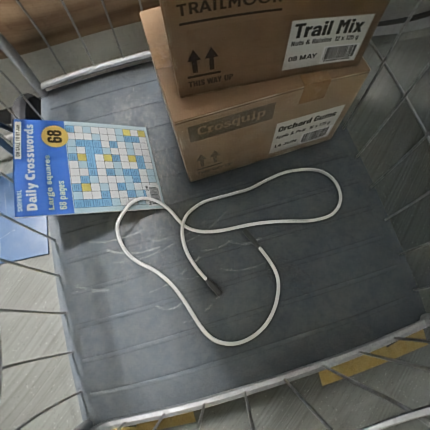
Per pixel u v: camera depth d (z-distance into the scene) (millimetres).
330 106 553
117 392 533
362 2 358
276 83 471
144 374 544
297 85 470
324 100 528
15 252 784
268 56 423
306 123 584
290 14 360
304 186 655
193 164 589
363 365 700
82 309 580
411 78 962
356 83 507
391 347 711
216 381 540
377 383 685
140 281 596
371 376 691
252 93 466
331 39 414
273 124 548
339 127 699
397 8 996
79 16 657
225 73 436
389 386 682
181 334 564
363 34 413
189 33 358
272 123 544
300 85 470
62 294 589
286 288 589
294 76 475
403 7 999
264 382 506
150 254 612
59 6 623
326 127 627
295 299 582
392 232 622
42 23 646
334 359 515
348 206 640
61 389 686
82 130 613
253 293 587
